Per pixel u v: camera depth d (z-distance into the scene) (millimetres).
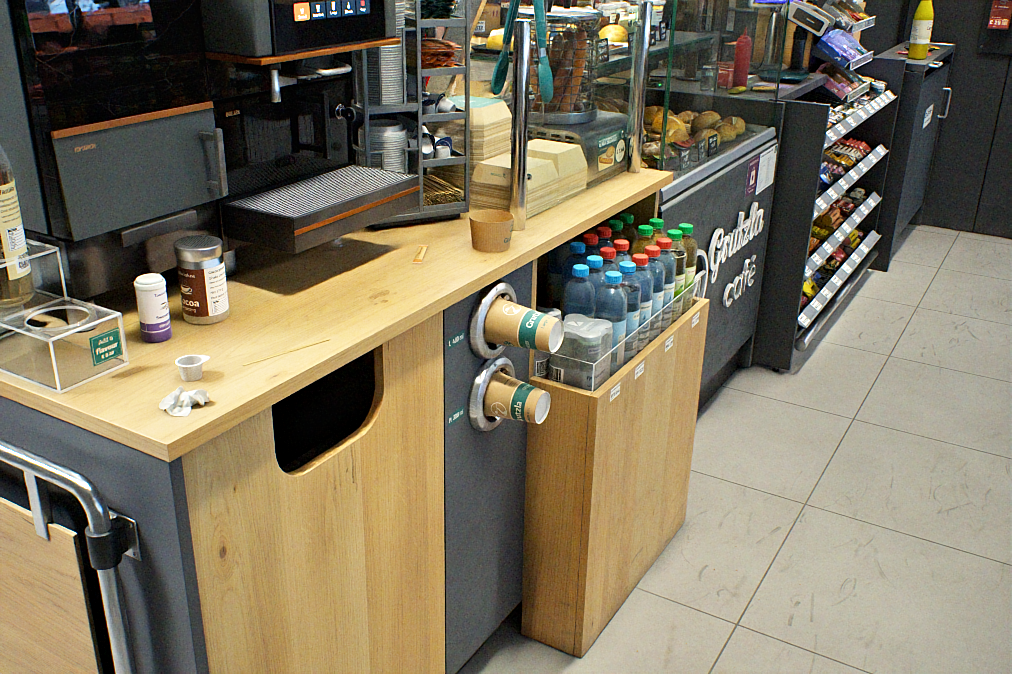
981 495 2820
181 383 1277
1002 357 3719
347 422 1703
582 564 2069
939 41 4976
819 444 3076
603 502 2064
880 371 3582
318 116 1722
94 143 1331
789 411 3278
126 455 1187
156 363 1331
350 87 1779
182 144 1459
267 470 1330
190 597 1229
